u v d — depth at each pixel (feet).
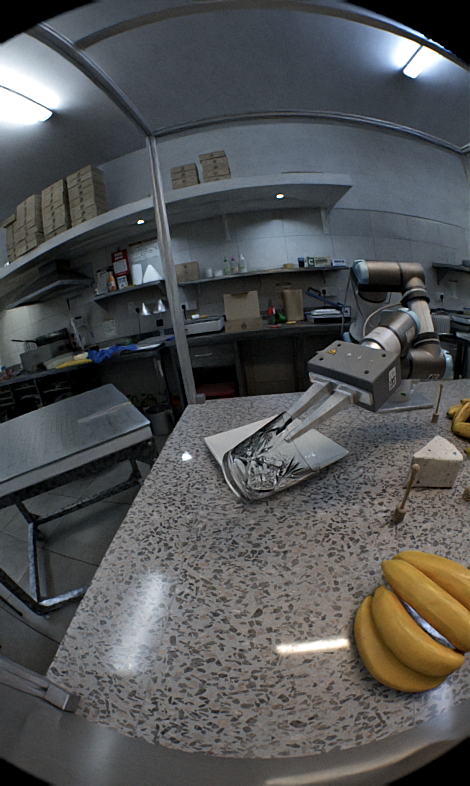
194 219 6.716
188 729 0.329
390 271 1.410
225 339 6.225
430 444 1.185
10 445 2.754
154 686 0.500
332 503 1.271
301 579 0.896
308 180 4.373
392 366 0.968
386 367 0.950
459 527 0.821
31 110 1.829
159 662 0.602
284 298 6.762
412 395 2.092
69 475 2.442
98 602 0.852
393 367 0.974
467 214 4.604
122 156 5.828
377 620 0.518
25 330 9.003
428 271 6.100
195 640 0.696
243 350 8.258
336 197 5.136
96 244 6.909
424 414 1.875
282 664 0.558
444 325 5.348
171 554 1.124
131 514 1.415
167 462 1.905
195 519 1.338
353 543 0.997
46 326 8.809
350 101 2.984
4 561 3.449
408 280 1.391
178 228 6.917
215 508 1.401
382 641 0.466
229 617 0.784
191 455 1.954
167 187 6.316
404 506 1.008
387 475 1.352
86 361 6.838
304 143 5.080
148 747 0.211
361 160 4.959
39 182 5.414
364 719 0.243
